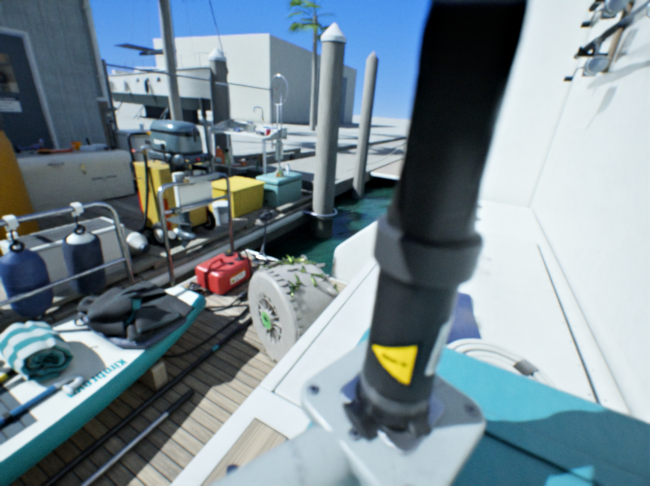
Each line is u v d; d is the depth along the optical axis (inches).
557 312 29.24
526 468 5.88
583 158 41.20
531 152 65.42
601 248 29.23
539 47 59.47
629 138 29.42
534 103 62.56
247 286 92.22
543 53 59.48
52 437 39.90
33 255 57.22
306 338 23.44
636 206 25.05
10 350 44.99
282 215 155.16
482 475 5.71
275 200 163.54
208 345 68.68
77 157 139.91
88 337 55.16
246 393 57.96
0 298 78.71
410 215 3.30
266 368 63.83
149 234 120.34
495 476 5.71
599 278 28.07
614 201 29.10
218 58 200.47
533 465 5.94
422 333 3.75
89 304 59.20
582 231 34.95
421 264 3.28
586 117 44.61
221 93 209.23
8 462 36.26
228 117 218.48
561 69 58.99
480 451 6.12
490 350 21.00
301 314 56.22
